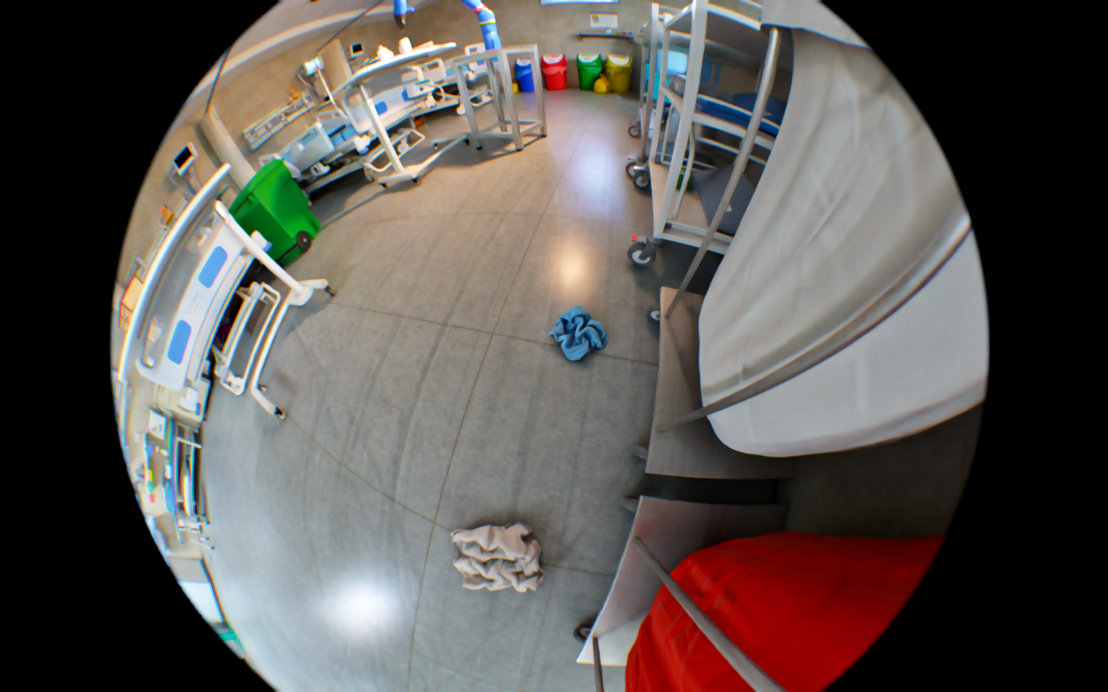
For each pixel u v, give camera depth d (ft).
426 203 3.860
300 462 2.020
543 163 4.036
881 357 0.222
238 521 1.362
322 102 4.108
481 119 6.441
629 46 5.740
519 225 3.207
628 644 0.893
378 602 1.306
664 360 1.835
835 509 0.728
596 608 1.338
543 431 2.077
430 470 1.987
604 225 3.069
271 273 4.325
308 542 1.536
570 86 8.831
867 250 0.221
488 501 1.850
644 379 2.180
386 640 1.033
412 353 2.517
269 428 2.243
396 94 3.357
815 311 0.439
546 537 1.688
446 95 6.584
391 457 2.051
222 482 1.671
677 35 1.117
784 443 0.635
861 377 0.289
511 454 2.014
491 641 1.188
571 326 2.381
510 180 3.828
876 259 0.193
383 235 3.623
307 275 3.644
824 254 0.408
